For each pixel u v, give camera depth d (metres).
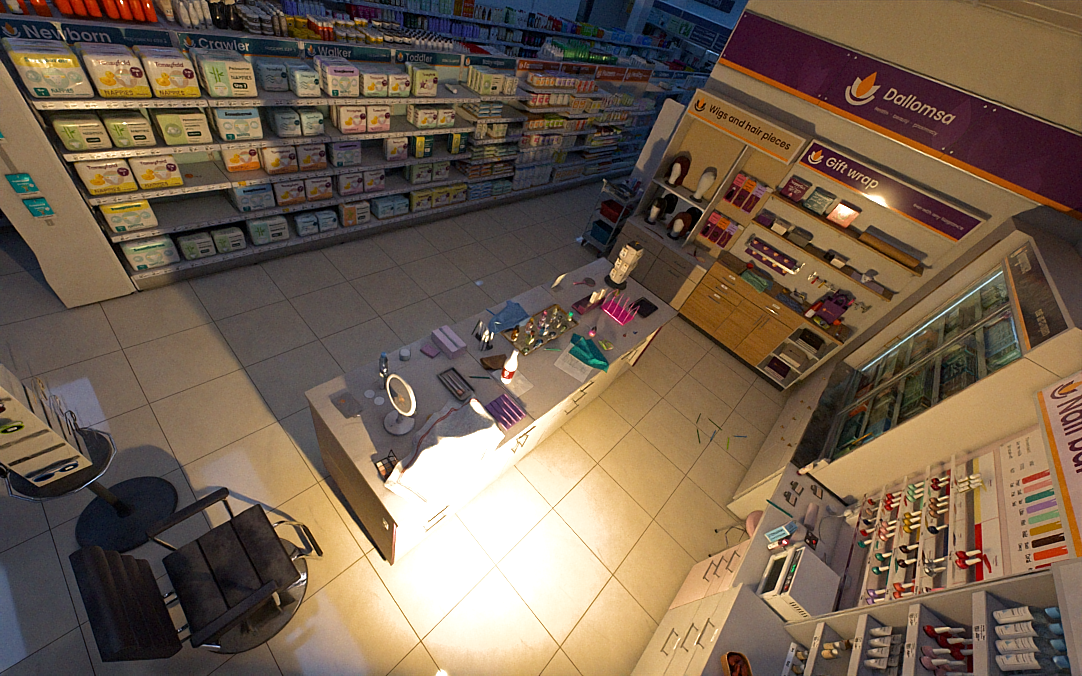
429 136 4.400
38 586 2.015
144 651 1.430
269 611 2.148
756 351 4.555
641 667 2.268
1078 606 1.042
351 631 2.205
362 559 2.449
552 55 5.607
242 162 3.416
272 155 3.427
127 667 1.907
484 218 5.571
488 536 2.726
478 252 4.976
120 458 2.486
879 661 1.434
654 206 4.883
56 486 1.750
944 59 3.091
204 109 3.201
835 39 3.452
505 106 5.269
